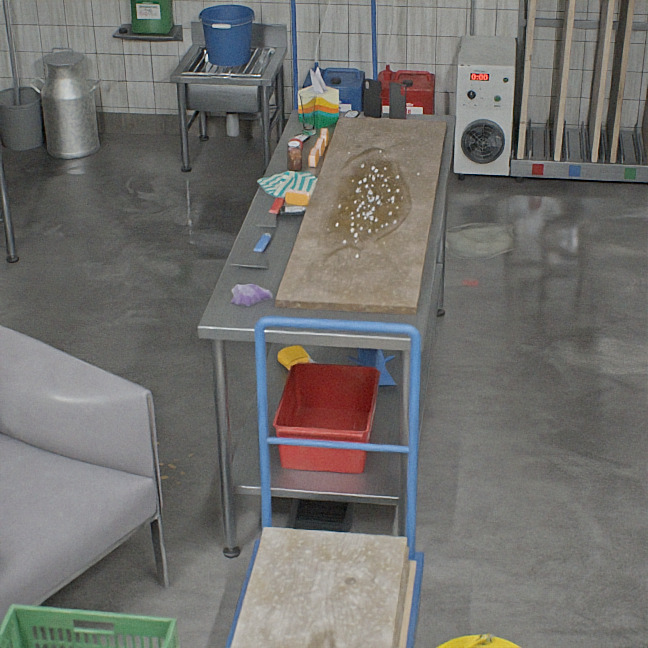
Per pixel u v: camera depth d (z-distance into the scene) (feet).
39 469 12.689
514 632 13.023
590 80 22.500
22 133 23.374
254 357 17.482
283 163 15.826
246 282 13.308
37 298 18.923
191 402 16.591
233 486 13.659
